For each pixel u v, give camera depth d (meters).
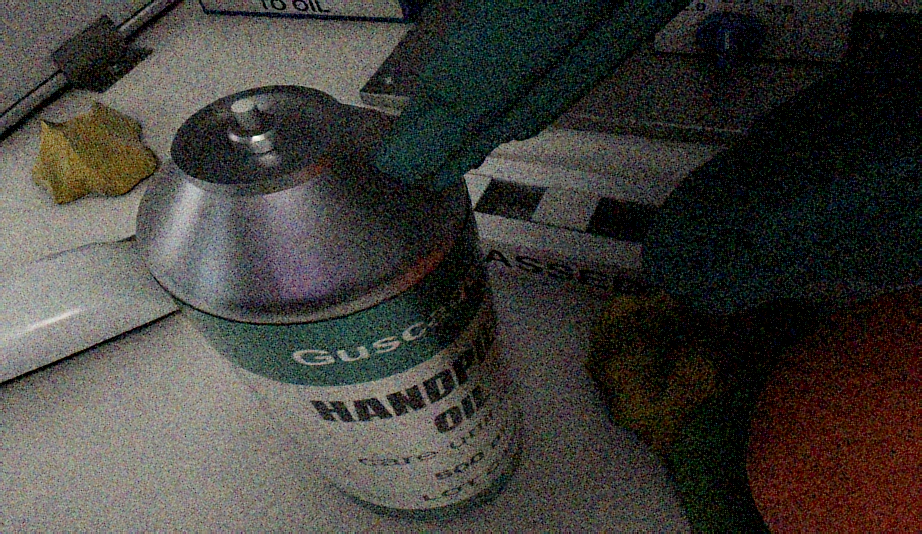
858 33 0.265
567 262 0.238
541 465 0.195
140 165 0.405
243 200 0.122
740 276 0.080
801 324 0.192
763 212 0.076
